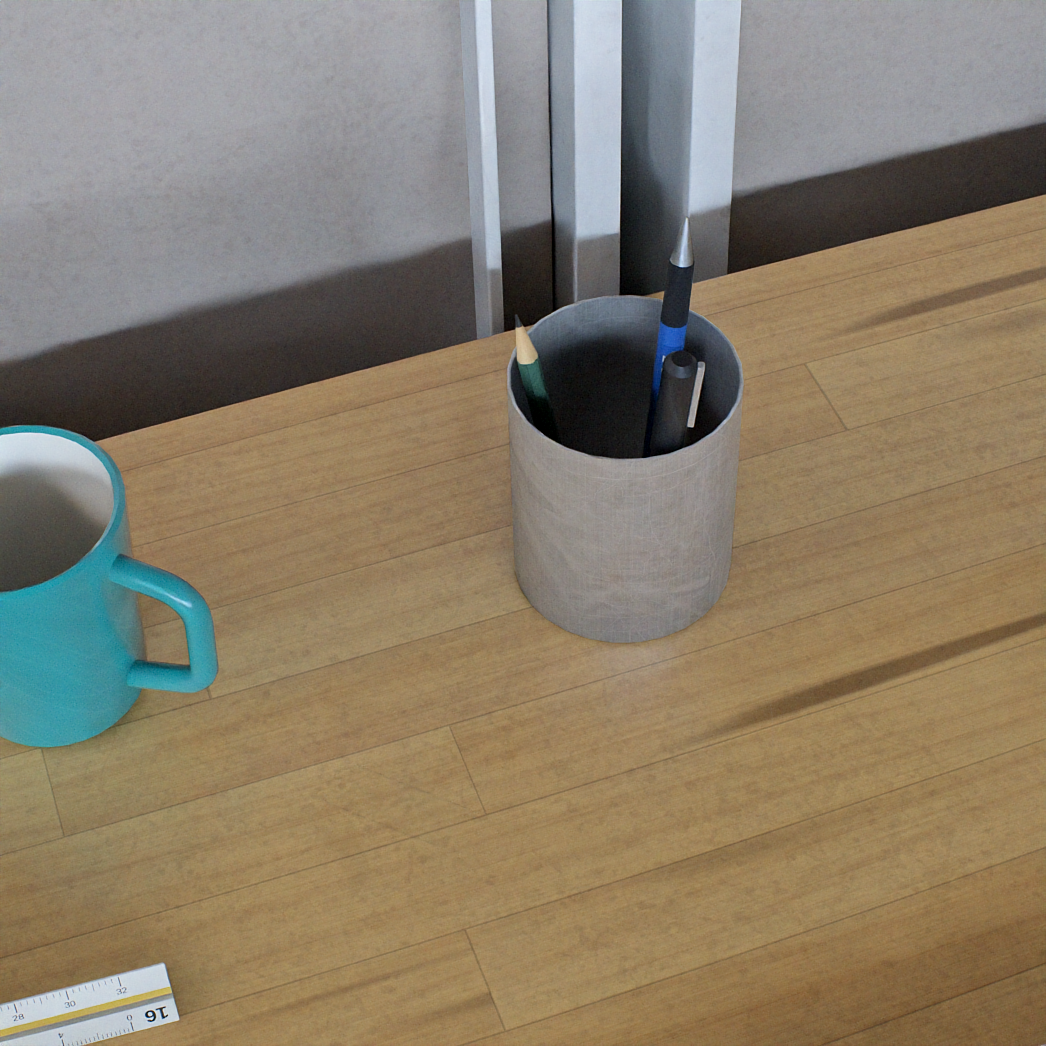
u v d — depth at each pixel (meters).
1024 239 0.958
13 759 0.782
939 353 0.910
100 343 0.972
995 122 1.034
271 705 0.796
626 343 0.808
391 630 0.818
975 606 0.816
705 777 0.768
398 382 0.908
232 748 0.783
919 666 0.798
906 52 0.982
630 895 0.736
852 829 0.751
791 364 0.908
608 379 0.822
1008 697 0.787
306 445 0.885
